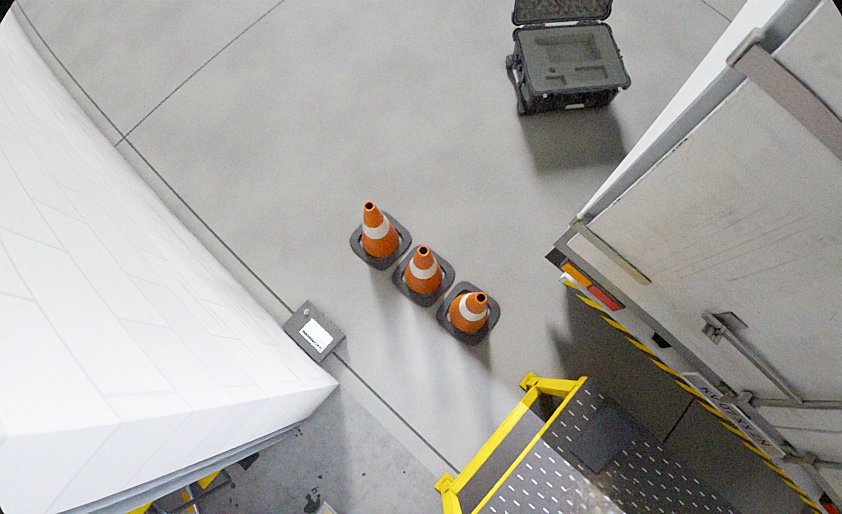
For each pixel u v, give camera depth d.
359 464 2.003
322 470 1.995
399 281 2.205
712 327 1.074
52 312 0.597
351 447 2.022
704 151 0.729
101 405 0.528
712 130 0.683
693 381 1.529
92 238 0.988
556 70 2.243
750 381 1.182
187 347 0.952
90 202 1.197
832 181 0.568
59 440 0.437
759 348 1.032
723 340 1.139
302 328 2.068
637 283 1.269
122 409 0.562
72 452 0.478
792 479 1.522
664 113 1.426
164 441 0.719
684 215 0.896
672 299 1.187
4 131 0.967
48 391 0.458
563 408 1.372
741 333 1.048
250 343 1.420
